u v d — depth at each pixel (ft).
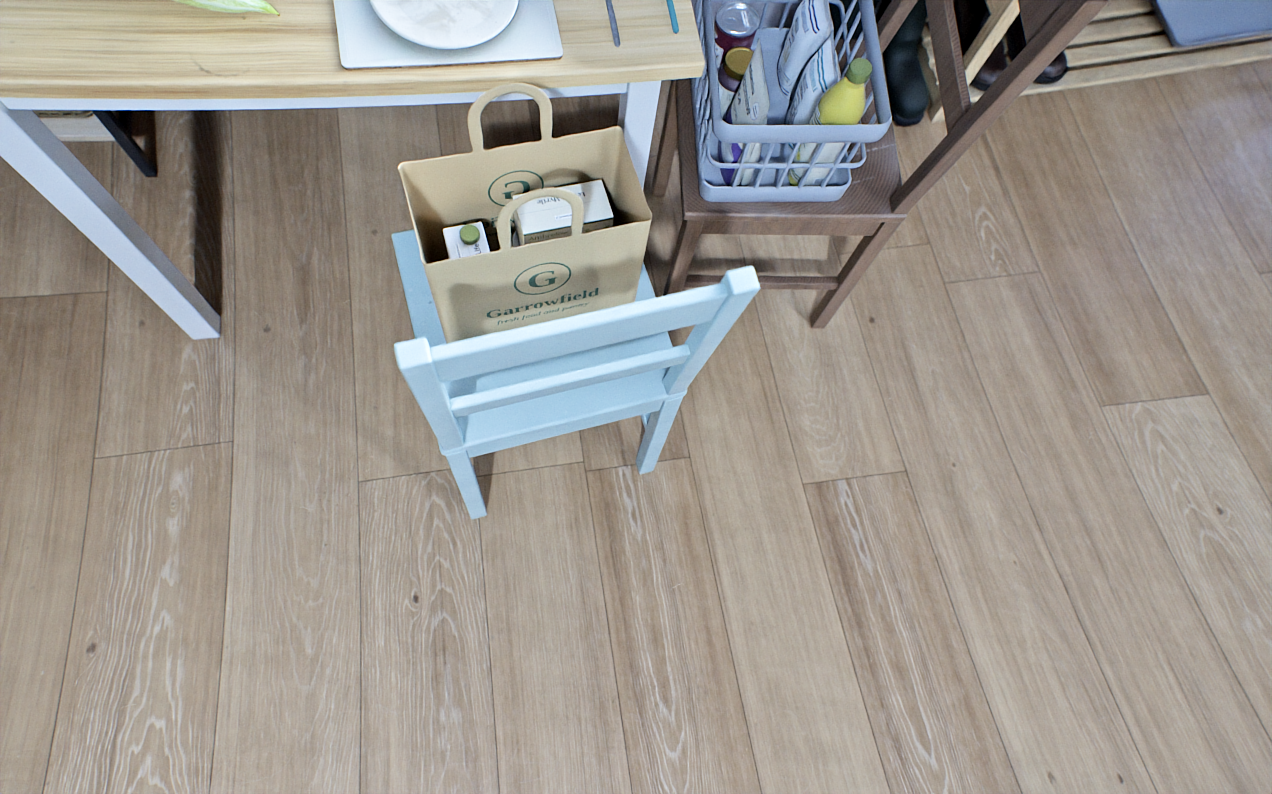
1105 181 6.770
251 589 5.012
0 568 4.980
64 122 5.671
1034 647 5.274
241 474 5.274
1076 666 5.255
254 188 6.106
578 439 5.546
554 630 5.046
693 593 5.204
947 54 4.340
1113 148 6.904
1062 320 6.238
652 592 5.184
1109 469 5.793
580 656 5.001
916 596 5.327
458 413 3.390
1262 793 5.093
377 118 6.453
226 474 5.268
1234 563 5.607
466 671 4.919
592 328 2.788
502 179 3.765
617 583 5.188
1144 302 6.349
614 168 3.929
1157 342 6.220
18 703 4.730
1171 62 6.967
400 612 5.018
